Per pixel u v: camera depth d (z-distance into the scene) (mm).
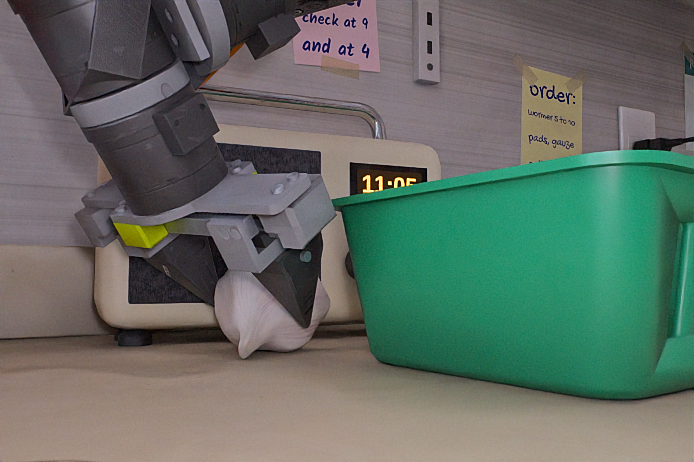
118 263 404
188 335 493
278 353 372
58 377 285
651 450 162
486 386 257
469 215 260
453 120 722
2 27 503
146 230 326
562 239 226
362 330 536
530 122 779
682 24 949
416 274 289
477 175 247
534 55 793
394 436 176
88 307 493
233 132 441
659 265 220
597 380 222
